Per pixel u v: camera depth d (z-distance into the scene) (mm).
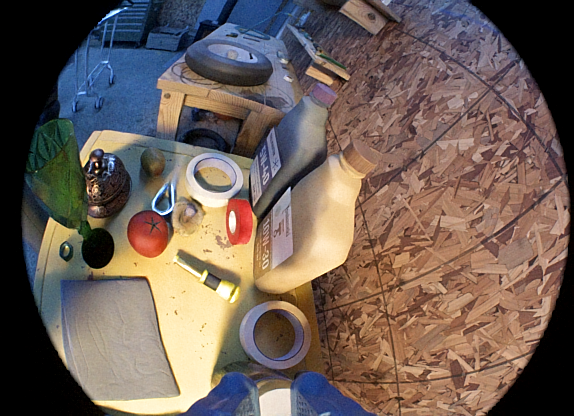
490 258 208
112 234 228
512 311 149
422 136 350
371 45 495
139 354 167
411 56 362
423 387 230
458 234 268
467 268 242
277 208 281
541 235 130
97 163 192
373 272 417
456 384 180
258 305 285
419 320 295
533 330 102
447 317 250
